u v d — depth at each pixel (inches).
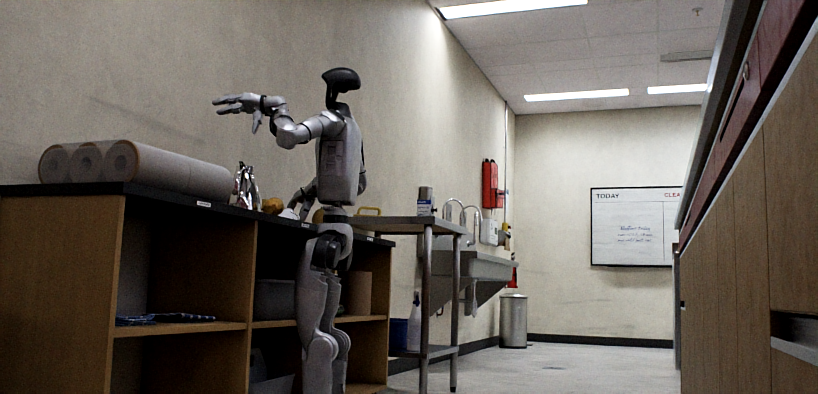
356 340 127.51
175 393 85.38
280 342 107.13
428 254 131.56
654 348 290.40
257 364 97.77
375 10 167.11
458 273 150.29
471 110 252.79
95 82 82.40
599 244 307.61
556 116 324.01
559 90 288.85
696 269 73.89
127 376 85.37
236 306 83.95
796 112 20.85
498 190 265.54
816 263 18.56
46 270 65.36
